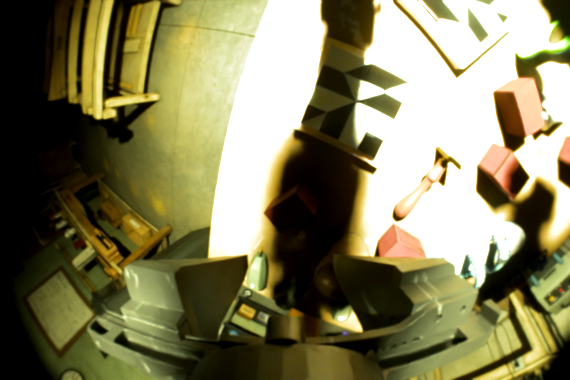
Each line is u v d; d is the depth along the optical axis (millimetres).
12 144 1718
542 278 617
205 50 999
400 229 319
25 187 1386
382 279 70
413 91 214
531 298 864
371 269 79
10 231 935
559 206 192
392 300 61
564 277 456
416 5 158
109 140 1657
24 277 817
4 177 1162
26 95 1806
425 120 243
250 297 2059
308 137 306
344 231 365
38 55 1549
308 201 315
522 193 223
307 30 231
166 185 1624
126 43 882
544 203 207
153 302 57
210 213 1596
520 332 795
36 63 1632
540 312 705
